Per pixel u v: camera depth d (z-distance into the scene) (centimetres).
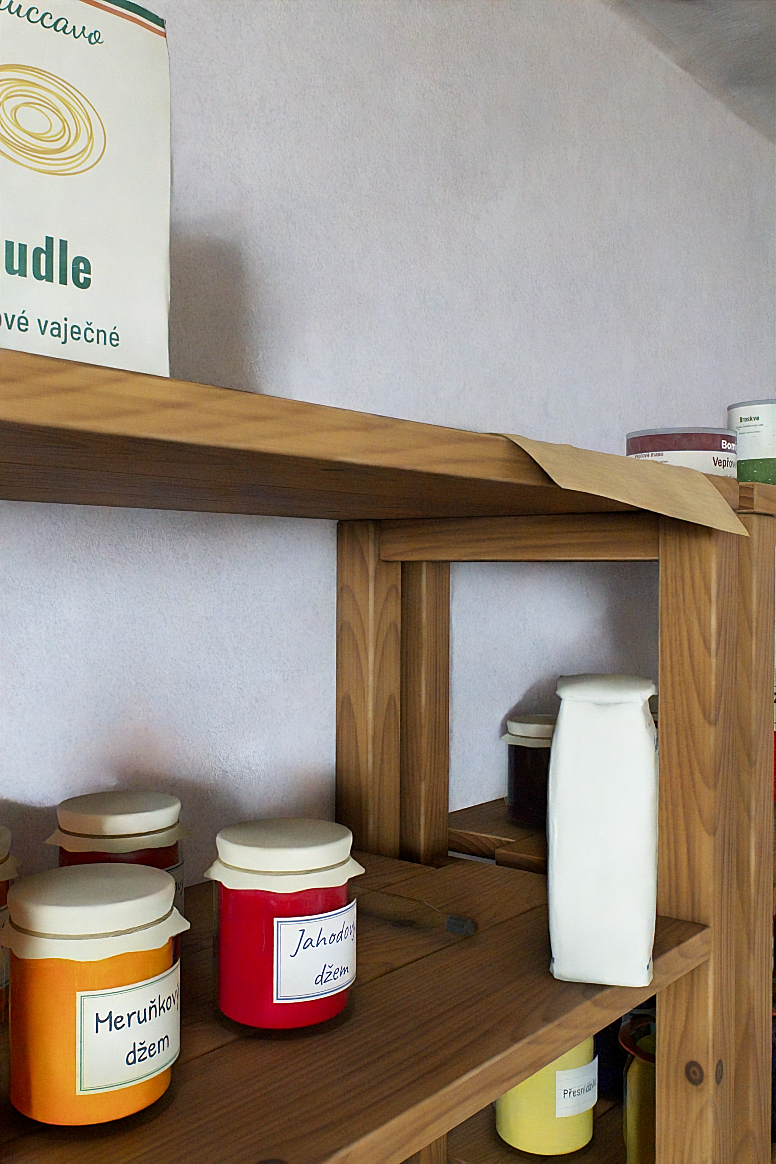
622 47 136.1
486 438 52.5
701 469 97.1
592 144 130.4
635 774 61.9
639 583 140.8
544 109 121.9
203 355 83.9
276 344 89.9
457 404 109.6
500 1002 60.4
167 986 47.5
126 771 78.6
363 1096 49.5
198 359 83.5
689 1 133.2
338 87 95.5
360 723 93.1
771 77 153.5
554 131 123.6
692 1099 74.8
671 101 147.0
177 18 81.6
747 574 79.7
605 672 134.0
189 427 38.3
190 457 42.9
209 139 84.2
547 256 122.7
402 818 99.5
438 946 69.4
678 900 75.4
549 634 123.7
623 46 136.3
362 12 97.9
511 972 64.9
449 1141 104.1
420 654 98.2
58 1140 45.6
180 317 82.1
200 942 69.9
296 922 54.9
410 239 103.5
